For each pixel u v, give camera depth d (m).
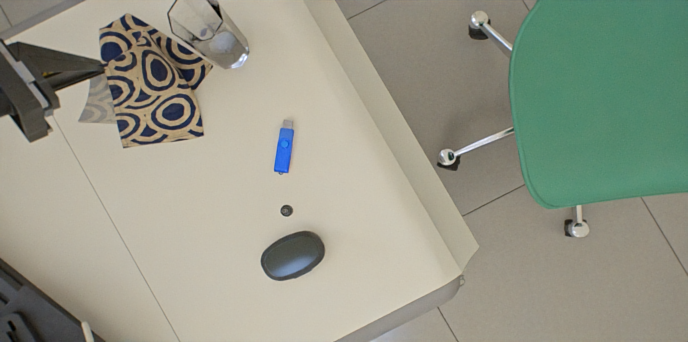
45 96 0.528
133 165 0.776
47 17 0.786
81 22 0.783
